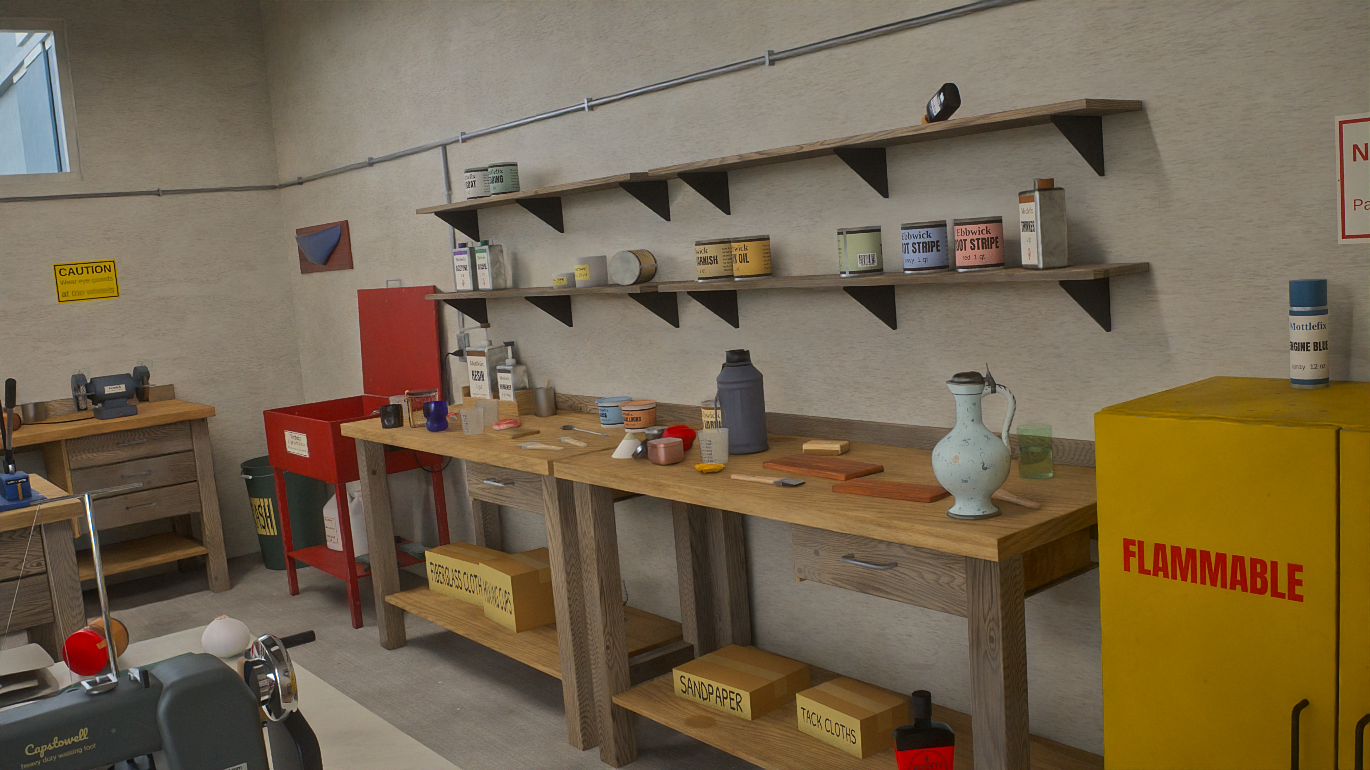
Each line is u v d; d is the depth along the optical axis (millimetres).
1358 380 2158
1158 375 2481
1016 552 2147
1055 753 2706
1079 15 2503
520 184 4378
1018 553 2152
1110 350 2563
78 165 5727
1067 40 2534
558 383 4366
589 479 3141
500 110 4417
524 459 3398
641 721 3650
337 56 5503
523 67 4251
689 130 3574
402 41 4963
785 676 3134
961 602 2261
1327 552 1789
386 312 5346
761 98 3309
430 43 4773
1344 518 1762
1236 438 1882
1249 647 1911
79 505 3250
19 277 5531
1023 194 2518
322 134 5765
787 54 3175
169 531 6031
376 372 5491
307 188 6011
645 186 3630
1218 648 1956
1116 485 2069
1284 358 2263
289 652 4587
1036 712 2858
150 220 5903
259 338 6287
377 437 4206
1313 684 1833
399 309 5235
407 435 4014
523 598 3934
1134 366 2523
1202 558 1957
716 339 3615
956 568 2259
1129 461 2042
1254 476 1867
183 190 5978
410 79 4953
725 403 3138
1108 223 2523
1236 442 1883
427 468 5352
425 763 1634
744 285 3144
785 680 3135
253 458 6296
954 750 2773
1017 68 2644
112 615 5295
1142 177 2445
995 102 2704
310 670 4358
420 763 1635
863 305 2950
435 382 5018
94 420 5313
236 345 6211
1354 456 1738
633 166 3820
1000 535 2127
